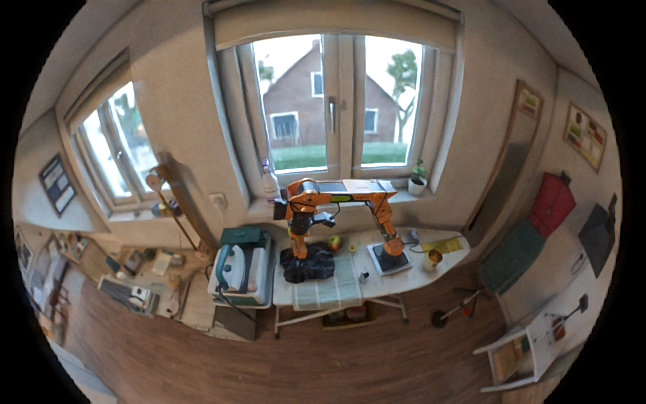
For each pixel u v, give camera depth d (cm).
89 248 100.4
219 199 86.2
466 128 68.4
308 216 53.8
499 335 88.8
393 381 91.0
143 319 119.6
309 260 87.4
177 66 45.7
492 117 62.9
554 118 48.7
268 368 106.8
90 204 78.9
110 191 88.8
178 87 51.3
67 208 50.7
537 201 63.0
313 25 46.5
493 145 73.4
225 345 119.2
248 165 86.5
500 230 132.2
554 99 41.3
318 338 128.4
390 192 54.9
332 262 85.8
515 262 79.7
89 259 96.6
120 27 21.1
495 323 100.8
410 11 40.2
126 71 40.5
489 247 147.4
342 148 84.1
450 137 73.1
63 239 75.6
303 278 81.2
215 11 36.1
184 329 124.1
